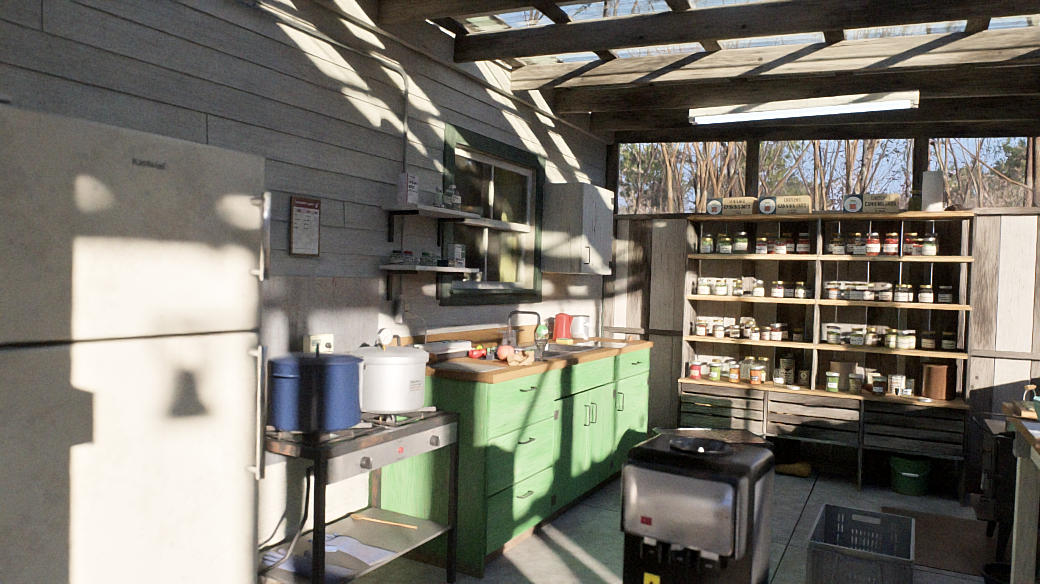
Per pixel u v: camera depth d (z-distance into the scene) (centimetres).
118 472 149.4
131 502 152.2
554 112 473.9
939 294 450.3
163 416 158.4
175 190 159.0
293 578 240.5
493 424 303.2
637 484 164.5
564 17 329.3
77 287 140.6
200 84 241.6
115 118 215.4
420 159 352.7
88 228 142.1
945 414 424.7
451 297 379.6
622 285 570.0
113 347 147.6
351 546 265.8
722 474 155.6
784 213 478.9
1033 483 267.9
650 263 558.4
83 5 205.9
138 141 150.7
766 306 515.5
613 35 323.7
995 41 302.0
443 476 312.0
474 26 371.5
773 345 480.0
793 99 399.8
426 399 316.3
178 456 162.1
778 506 413.7
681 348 546.6
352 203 311.1
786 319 508.7
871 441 444.6
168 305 158.5
